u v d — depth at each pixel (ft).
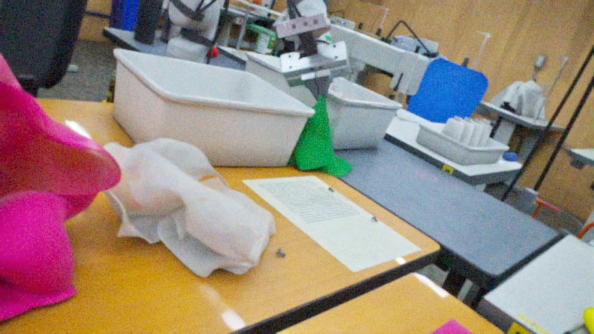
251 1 5.822
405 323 1.650
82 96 9.982
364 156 3.589
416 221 2.639
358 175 3.091
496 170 4.427
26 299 1.153
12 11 4.417
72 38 3.961
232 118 2.315
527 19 15.054
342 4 20.279
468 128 4.356
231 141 2.393
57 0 3.957
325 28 2.752
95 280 1.342
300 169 2.778
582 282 2.402
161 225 1.712
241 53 6.061
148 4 4.855
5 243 1.059
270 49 6.447
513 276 2.192
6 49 4.454
